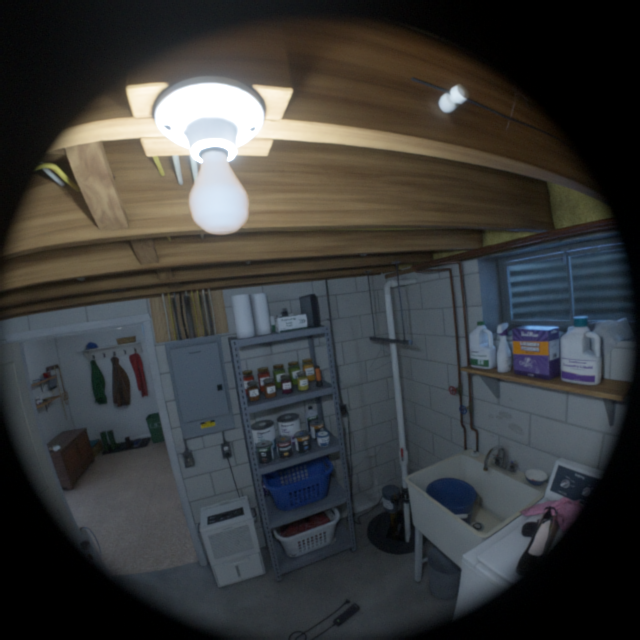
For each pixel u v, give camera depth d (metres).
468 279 1.704
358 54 0.335
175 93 0.220
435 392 2.135
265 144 0.346
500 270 1.682
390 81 0.353
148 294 1.677
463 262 1.717
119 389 4.547
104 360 4.551
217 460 2.063
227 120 0.257
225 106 0.243
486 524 1.482
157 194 0.614
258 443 1.877
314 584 1.794
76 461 3.461
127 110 0.247
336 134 0.345
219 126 0.253
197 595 1.728
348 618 1.485
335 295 2.350
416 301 2.189
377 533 2.203
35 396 3.422
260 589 1.784
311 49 0.311
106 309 1.775
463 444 1.923
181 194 0.632
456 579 1.453
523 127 0.462
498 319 1.707
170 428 1.929
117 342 4.445
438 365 2.066
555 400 1.285
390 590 1.659
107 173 0.465
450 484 1.626
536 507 1.065
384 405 2.557
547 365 1.170
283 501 1.896
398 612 1.475
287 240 1.139
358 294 2.423
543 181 1.119
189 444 1.989
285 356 2.219
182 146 0.319
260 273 1.508
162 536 2.379
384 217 0.824
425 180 0.875
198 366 1.899
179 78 0.218
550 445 1.322
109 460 4.033
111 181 0.484
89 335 4.453
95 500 2.957
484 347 1.503
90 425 4.484
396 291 2.403
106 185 0.485
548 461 1.335
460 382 1.798
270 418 2.194
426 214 0.879
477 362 1.545
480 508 1.624
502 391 1.583
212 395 1.937
